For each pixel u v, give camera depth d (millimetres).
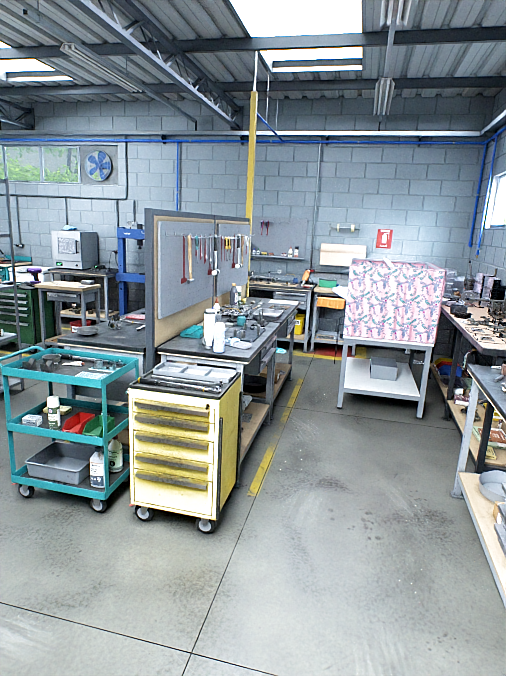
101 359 2762
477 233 5913
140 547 2427
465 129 5882
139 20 3696
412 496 3017
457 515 2836
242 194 6731
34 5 3837
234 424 2658
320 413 4296
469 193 6035
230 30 4146
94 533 2518
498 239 4962
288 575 2282
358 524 2703
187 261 3245
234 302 4255
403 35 3985
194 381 2483
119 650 1843
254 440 3694
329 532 2620
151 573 2252
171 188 6961
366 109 6097
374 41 4046
